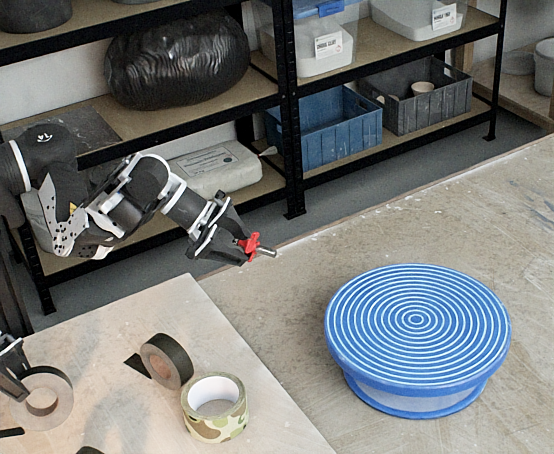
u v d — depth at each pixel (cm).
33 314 296.1
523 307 147.5
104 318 150.1
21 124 294.5
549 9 419.3
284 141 313.5
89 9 264.9
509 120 389.7
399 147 347.4
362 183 353.0
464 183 182.2
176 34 280.9
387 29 343.6
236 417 123.5
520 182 181.0
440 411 128.1
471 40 338.9
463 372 121.6
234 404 123.8
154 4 264.6
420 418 127.6
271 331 146.9
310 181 330.5
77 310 296.3
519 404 129.1
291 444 123.4
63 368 140.2
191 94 287.5
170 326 147.1
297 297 154.1
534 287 151.8
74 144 149.2
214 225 124.1
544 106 363.3
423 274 141.0
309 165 332.7
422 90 378.7
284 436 124.8
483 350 125.2
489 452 121.9
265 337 145.7
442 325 130.3
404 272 141.8
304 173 332.6
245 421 126.4
